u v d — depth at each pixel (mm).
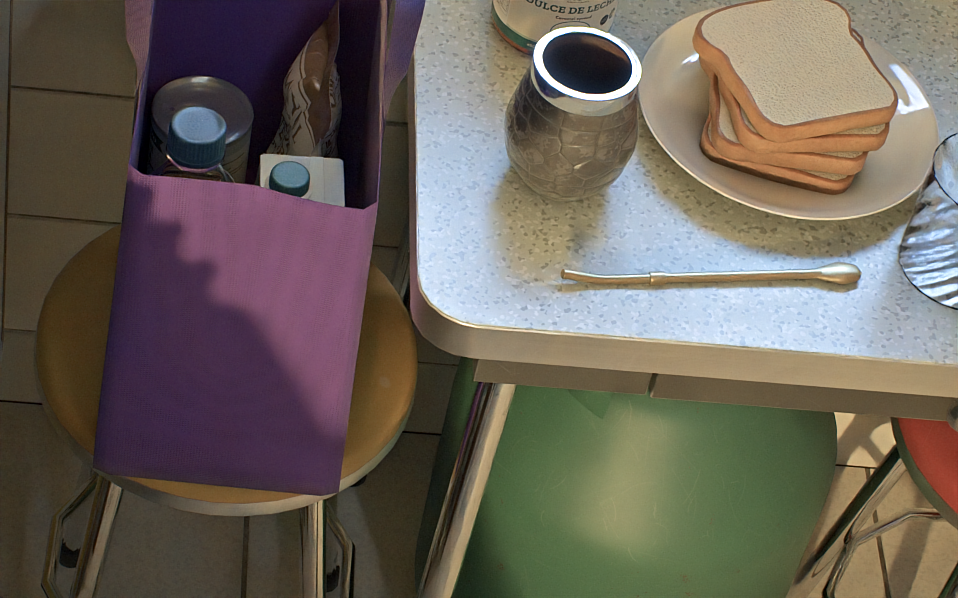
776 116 1562
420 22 1574
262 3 1793
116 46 2023
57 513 2061
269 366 1656
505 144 1552
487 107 1611
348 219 1552
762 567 1930
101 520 1867
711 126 1603
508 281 1511
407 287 2125
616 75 1549
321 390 1667
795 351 1511
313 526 1875
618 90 1499
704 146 1597
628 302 1515
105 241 1885
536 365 1589
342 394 1672
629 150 1535
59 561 2226
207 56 1837
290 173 1664
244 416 1688
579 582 1912
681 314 1516
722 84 1603
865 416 2400
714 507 1880
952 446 1880
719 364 1516
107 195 2147
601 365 1513
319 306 1611
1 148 2062
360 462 1803
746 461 1884
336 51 1747
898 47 1718
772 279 1545
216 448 1707
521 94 1522
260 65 1838
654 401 1861
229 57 1835
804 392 1611
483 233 1535
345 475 1799
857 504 2139
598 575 1899
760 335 1514
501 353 1502
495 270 1515
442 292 1496
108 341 1638
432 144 1580
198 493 1760
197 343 1640
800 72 1594
